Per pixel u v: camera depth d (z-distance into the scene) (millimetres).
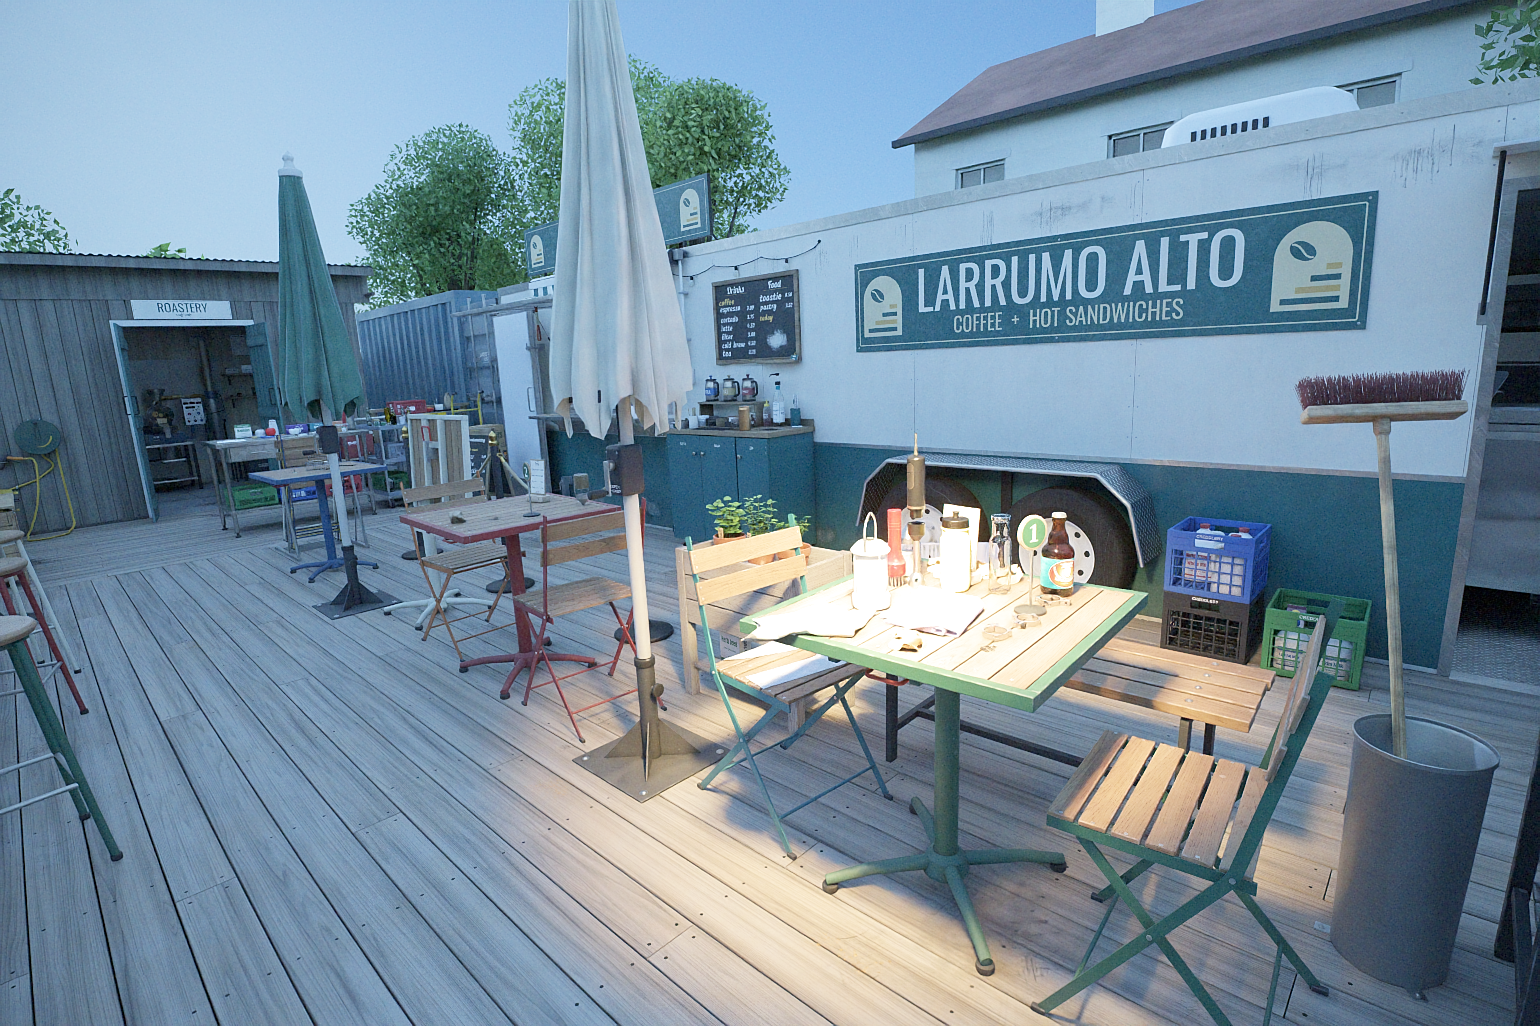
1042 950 1648
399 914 1847
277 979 1648
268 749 2722
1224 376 3218
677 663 3376
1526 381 3505
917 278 4160
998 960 1627
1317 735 2484
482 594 4576
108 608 4609
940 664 1421
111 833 2087
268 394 8313
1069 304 3614
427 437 4209
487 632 3640
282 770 2568
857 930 1737
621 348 2094
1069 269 3583
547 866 2014
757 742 2649
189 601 4691
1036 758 2443
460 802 2344
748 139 14259
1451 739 1516
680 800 2302
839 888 1882
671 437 5205
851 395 4632
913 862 1866
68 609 4622
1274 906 1733
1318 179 2864
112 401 7590
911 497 1861
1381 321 2811
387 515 7423
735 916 1801
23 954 1730
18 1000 1592
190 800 2393
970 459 3995
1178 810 1379
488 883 1953
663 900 1870
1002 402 3955
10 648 2075
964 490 4043
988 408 4016
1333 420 1702
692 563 2119
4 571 2669
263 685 3313
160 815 2311
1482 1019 1395
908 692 2976
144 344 10047
